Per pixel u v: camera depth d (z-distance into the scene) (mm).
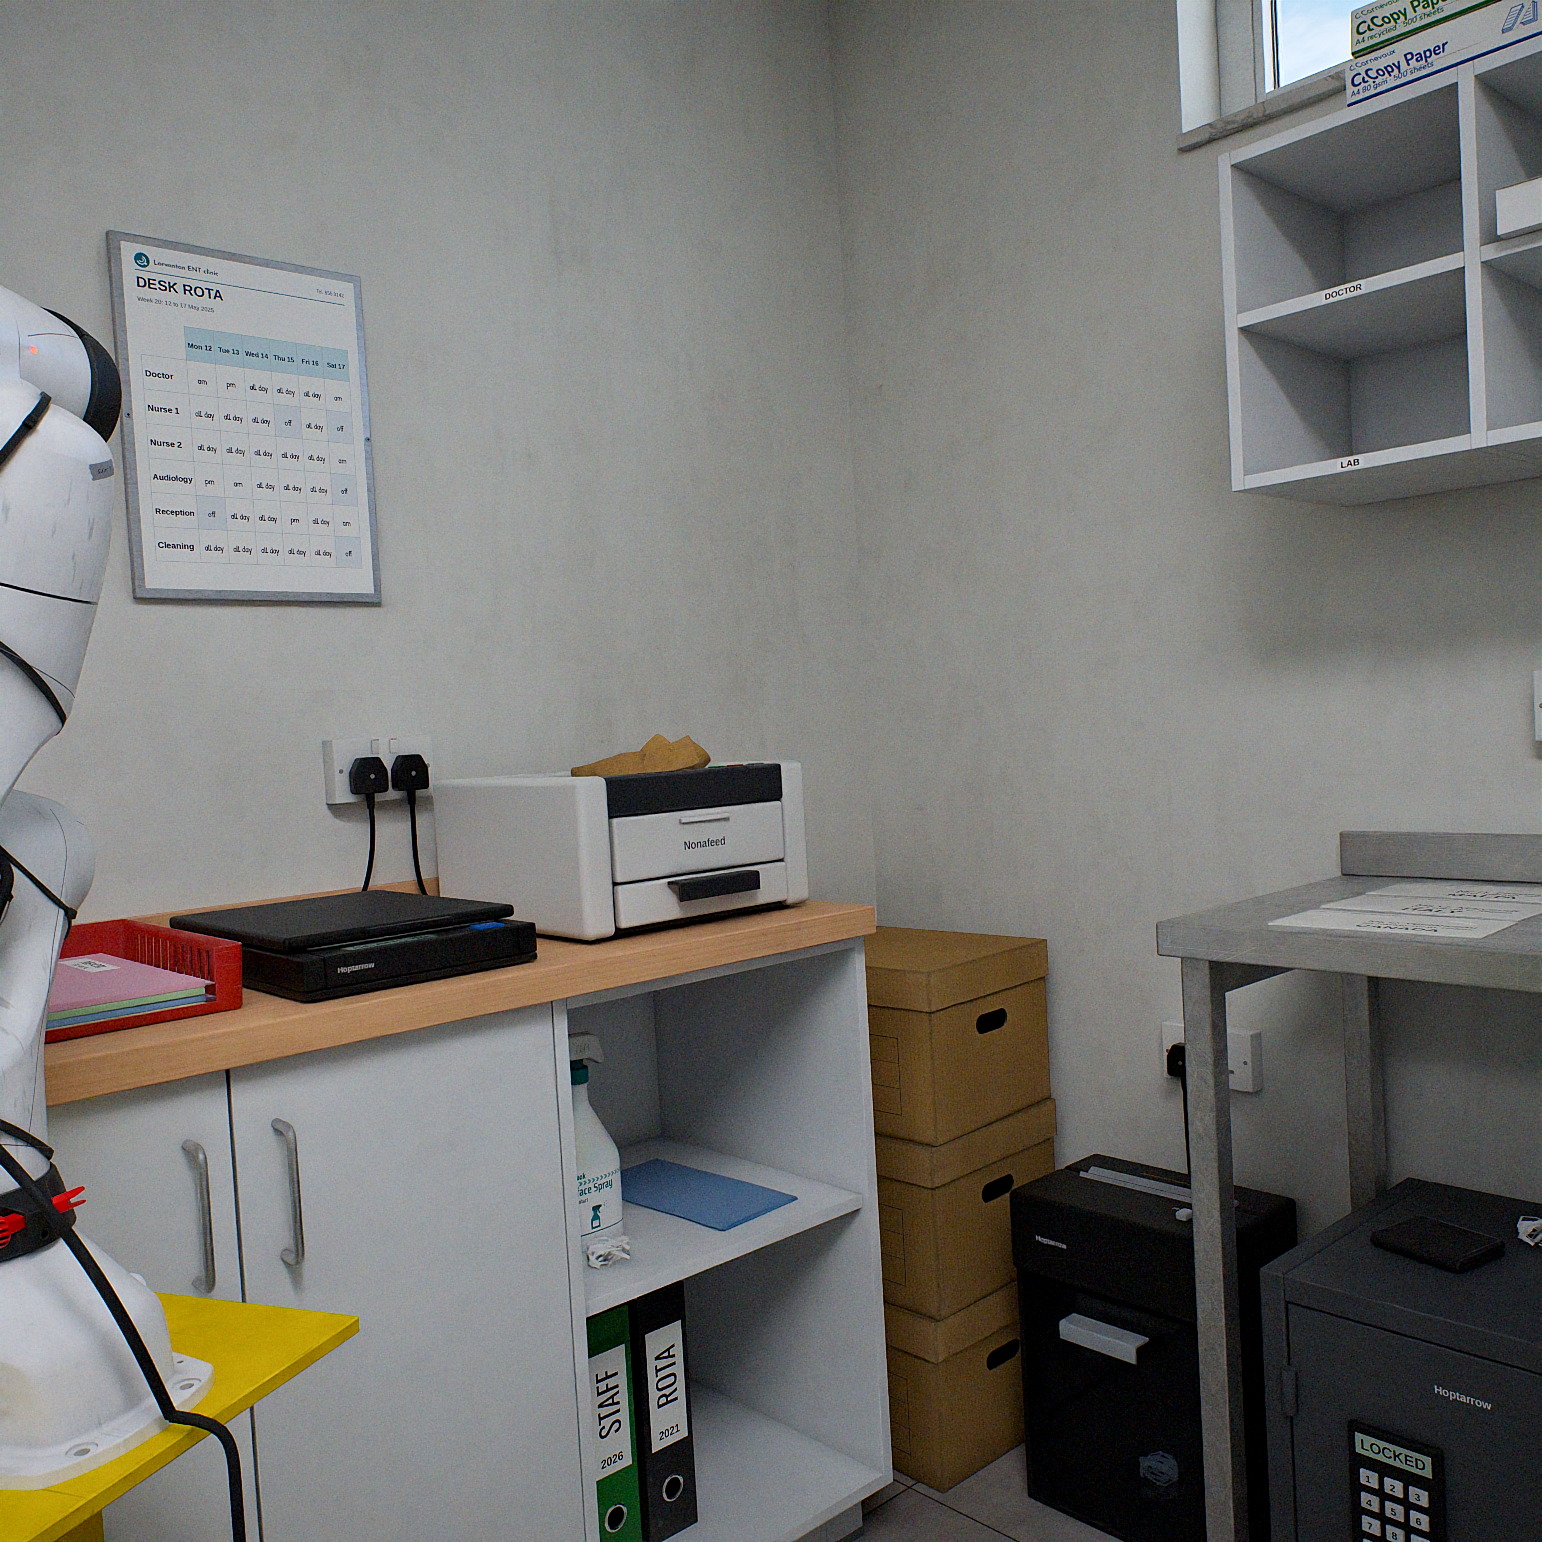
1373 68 1509
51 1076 1163
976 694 2362
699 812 1735
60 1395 789
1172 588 2071
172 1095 1253
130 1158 1229
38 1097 871
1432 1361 1431
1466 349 1732
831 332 2506
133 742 1685
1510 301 1496
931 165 2356
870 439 2503
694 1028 2124
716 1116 2099
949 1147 2036
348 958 1384
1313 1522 1542
